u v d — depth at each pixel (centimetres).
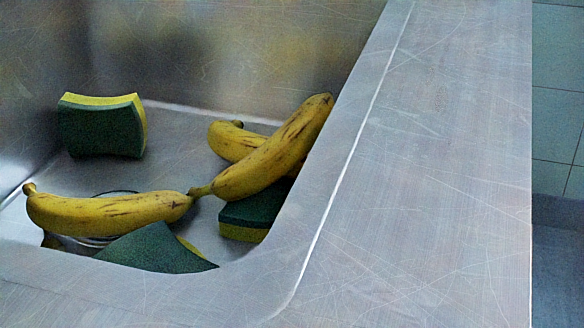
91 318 27.0
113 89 79.9
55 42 69.4
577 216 163.4
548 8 137.9
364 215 32.5
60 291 28.3
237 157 63.1
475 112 41.0
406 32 51.6
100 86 78.2
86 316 27.1
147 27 75.9
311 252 30.3
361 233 31.4
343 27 68.6
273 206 59.7
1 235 60.7
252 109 77.4
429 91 43.4
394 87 43.9
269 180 57.9
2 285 28.7
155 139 74.5
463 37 50.7
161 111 79.8
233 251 58.6
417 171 35.7
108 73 78.6
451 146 37.8
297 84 73.8
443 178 35.1
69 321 26.9
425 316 27.0
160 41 76.4
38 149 68.8
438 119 40.3
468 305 27.5
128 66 79.2
